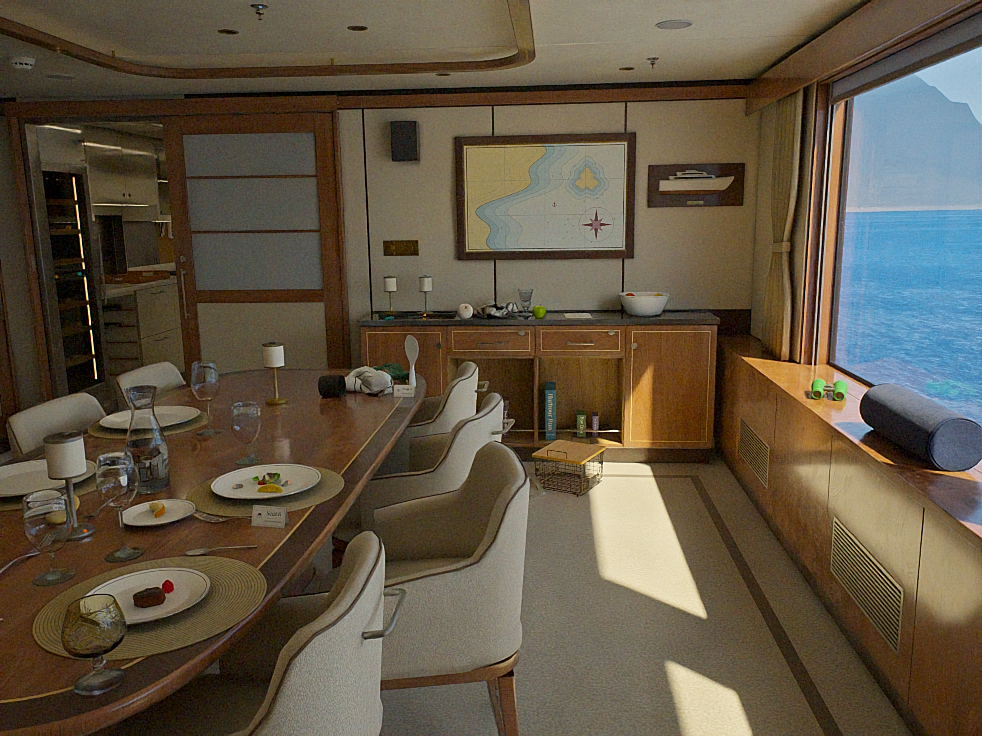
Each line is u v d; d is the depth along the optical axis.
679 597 2.998
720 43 3.525
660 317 4.448
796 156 3.682
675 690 2.417
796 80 3.552
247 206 4.814
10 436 2.483
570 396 4.879
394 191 4.729
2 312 4.918
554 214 4.663
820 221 3.648
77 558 1.620
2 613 1.400
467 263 4.775
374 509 2.230
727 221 4.613
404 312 4.746
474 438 2.431
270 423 2.660
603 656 2.606
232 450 2.356
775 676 2.485
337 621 1.223
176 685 1.206
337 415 2.754
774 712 2.308
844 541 2.621
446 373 4.544
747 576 3.164
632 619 2.840
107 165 6.371
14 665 1.236
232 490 1.977
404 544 2.213
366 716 1.399
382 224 4.771
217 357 4.964
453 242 4.758
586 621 2.830
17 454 2.484
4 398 4.998
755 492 3.777
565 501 4.014
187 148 4.742
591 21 3.081
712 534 3.579
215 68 3.740
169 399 3.041
